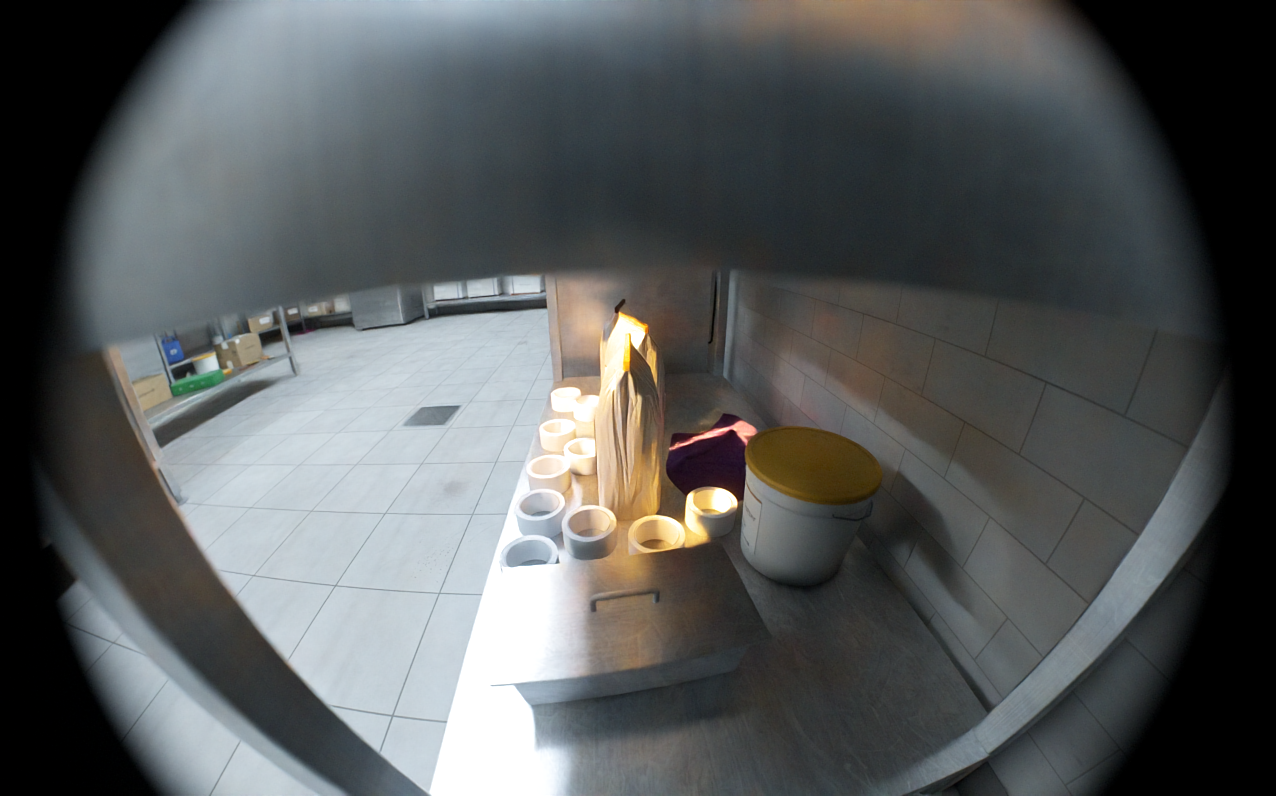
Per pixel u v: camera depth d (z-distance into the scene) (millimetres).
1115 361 242
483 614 537
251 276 63
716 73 56
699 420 1173
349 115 53
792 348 1018
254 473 1209
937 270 73
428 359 2661
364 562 858
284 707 136
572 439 1021
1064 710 254
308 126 52
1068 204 66
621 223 67
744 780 323
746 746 358
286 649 596
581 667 369
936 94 57
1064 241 70
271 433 1544
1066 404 302
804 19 51
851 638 476
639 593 437
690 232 68
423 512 1063
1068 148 60
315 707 157
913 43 52
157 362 2265
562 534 714
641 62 55
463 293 4432
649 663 374
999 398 397
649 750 361
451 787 308
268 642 138
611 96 57
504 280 70
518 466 1311
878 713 369
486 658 468
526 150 60
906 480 588
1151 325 83
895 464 618
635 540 631
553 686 388
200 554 111
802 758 337
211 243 58
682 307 1628
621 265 70
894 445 621
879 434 664
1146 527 176
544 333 3309
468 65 52
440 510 1076
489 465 1316
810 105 59
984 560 412
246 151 52
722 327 1480
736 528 721
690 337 1687
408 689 573
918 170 64
